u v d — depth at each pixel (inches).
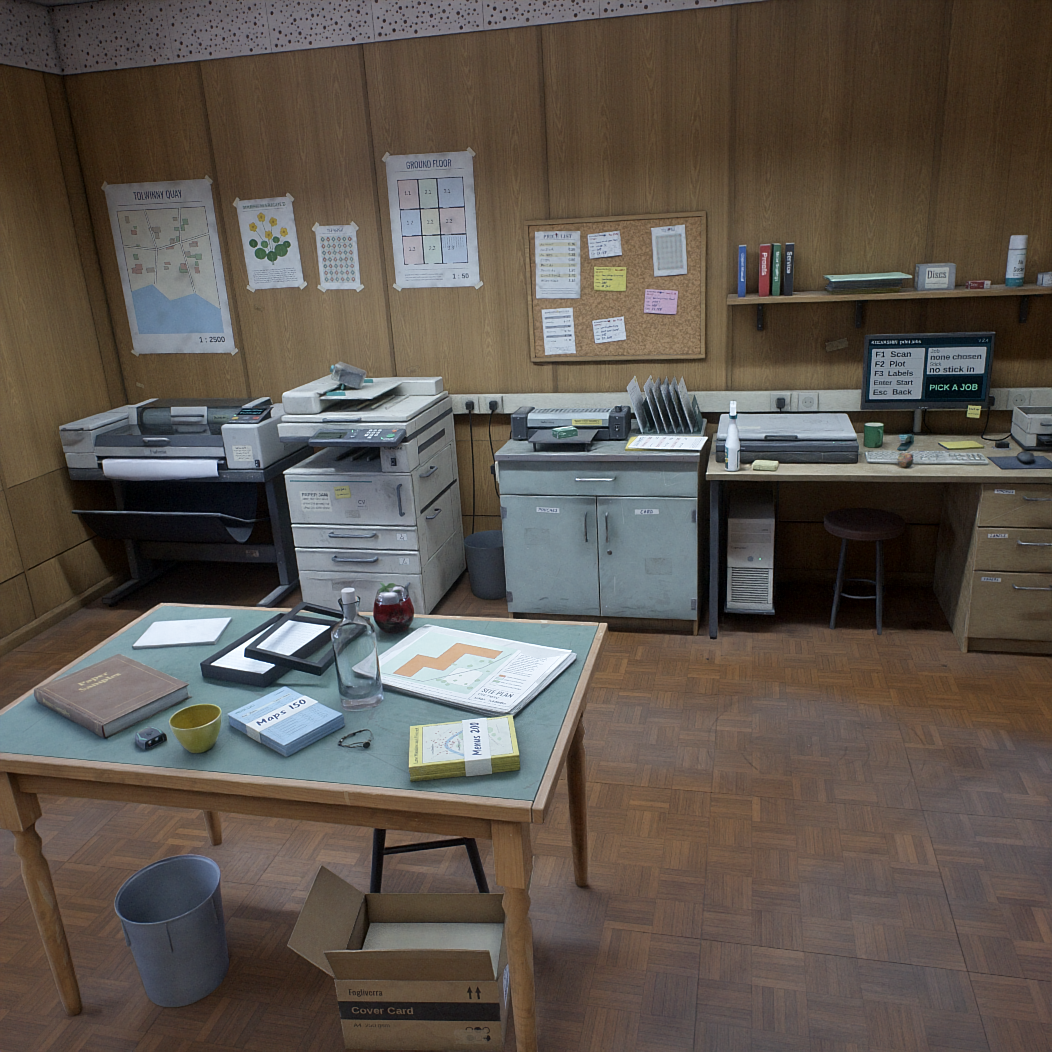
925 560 167.73
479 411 175.44
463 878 100.65
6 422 162.55
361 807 69.89
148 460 168.71
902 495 162.07
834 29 143.64
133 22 167.05
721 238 157.39
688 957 88.30
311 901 82.87
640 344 165.74
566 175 159.61
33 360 168.37
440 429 167.86
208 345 185.44
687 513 147.12
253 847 107.67
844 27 143.25
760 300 150.10
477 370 174.74
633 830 106.91
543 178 160.43
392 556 159.20
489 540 180.10
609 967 87.65
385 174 166.46
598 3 149.34
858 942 88.95
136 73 170.51
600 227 160.63
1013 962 85.63
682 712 131.44
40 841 80.18
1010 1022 79.47
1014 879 95.96
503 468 151.58
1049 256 147.33
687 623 156.38
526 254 164.75
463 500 184.28
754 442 146.43
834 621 152.94
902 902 93.69
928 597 164.58
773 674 140.65
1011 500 134.13
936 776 113.72
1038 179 144.19
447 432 171.81
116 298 186.65
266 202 173.01
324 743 72.74
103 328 186.42
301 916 80.76
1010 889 94.62
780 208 153.76
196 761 71.24
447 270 169.62
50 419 172.78
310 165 168.92
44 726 77.70
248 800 72.19
